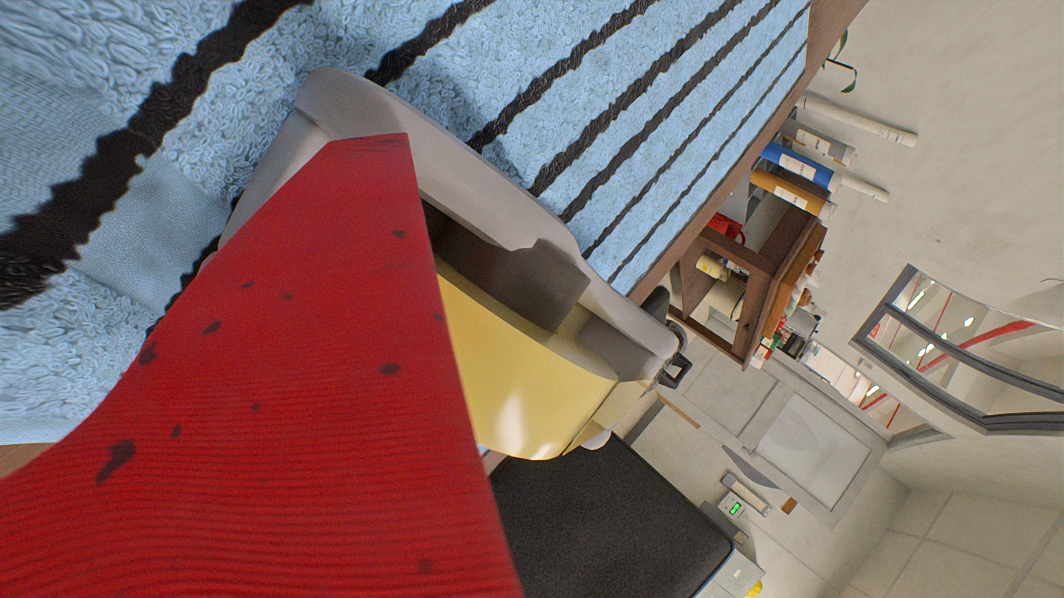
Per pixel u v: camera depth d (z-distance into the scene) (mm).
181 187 68
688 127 188
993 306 1142
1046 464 1518
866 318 1856
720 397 3355
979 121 832
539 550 647
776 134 1263
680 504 661
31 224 51
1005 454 1618
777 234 1496
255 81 68
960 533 1944
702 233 1603
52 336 60
